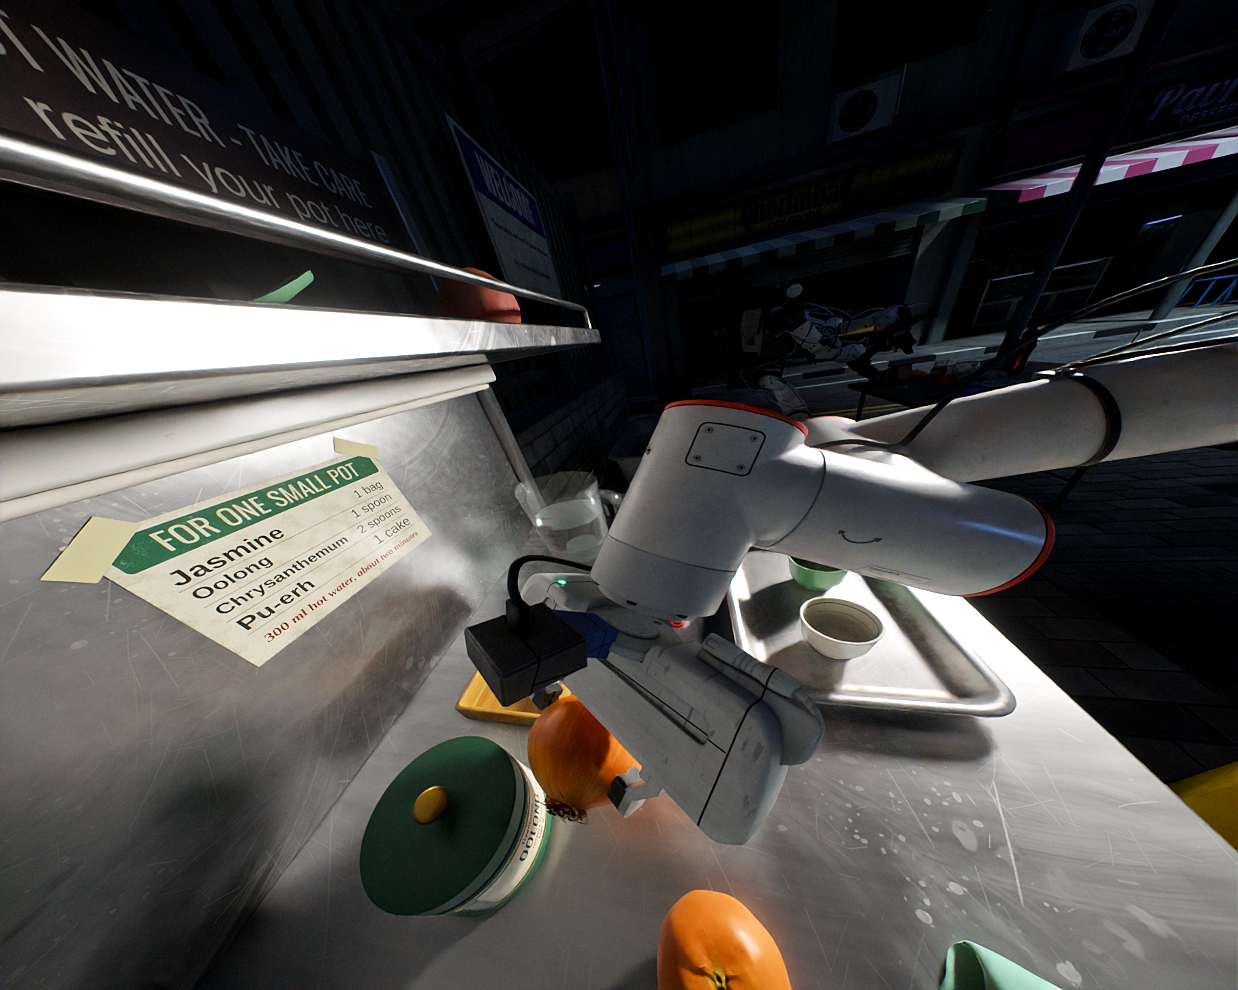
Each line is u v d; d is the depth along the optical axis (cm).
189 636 21.7
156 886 20.0
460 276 18.9
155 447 14.4
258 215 9.8
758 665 15.4
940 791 23.6
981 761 24.7
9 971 15.4
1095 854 20.0
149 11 35.4
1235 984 15.8
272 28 48.3
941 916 18.9
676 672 16.5
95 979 17.8
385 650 35.5
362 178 37.1
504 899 21.8
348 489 32.6
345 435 32.9
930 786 24.0
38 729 16.6
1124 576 120.7
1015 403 20.3
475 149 83.5
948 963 17.4
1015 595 121.4
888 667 32.1
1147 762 76.1
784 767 14.6
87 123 19.6
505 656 13.9
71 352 6.2
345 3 58.6
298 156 30.8
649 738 16.7
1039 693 28.1
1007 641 32.5
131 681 19.4
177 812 20.5
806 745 13.5
